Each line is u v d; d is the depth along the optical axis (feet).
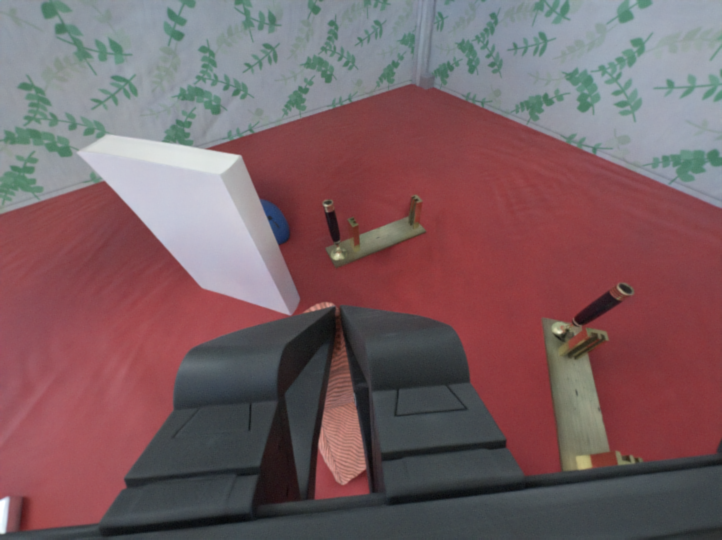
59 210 1.538
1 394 0.915
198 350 0.181
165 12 1.404
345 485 0.725
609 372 0.869
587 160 1.599
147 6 1.359
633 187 1.429
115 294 1.153
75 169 1.601
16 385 0.932
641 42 1.284
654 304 1.008
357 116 2.104
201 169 0.591
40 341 1.032
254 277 0.902
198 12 1.469
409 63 2.339
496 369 0.892
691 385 0.834
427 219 1.350
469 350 0.935
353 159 1.724
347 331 0.318
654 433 0.764
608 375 0.864
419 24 2.134
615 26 1.331
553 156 1.641
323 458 0.764
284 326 0.253
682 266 1.107
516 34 1.696
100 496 0.734
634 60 1.328
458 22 1.965
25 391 0.917
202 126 1.811
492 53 1.865
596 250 1.179
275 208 1.303
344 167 1.672
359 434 0.764
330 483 0.729
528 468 0.729
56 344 1.021
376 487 0.196
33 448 0.812
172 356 0.971
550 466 0.730
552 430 0.780
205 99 1.728
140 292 1.153
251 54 1.710
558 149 1.686
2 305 1.145
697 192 1.348
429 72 2.369
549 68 1.632
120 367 0.954
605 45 1.389
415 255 1.209
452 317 1.015
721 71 1.135
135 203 0.789
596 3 1.349
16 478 0.767
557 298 1.043
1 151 1.399
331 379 0.404
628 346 0.917
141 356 0.976
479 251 1.206
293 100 2.019
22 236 1.414
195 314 1.074
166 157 0.631
